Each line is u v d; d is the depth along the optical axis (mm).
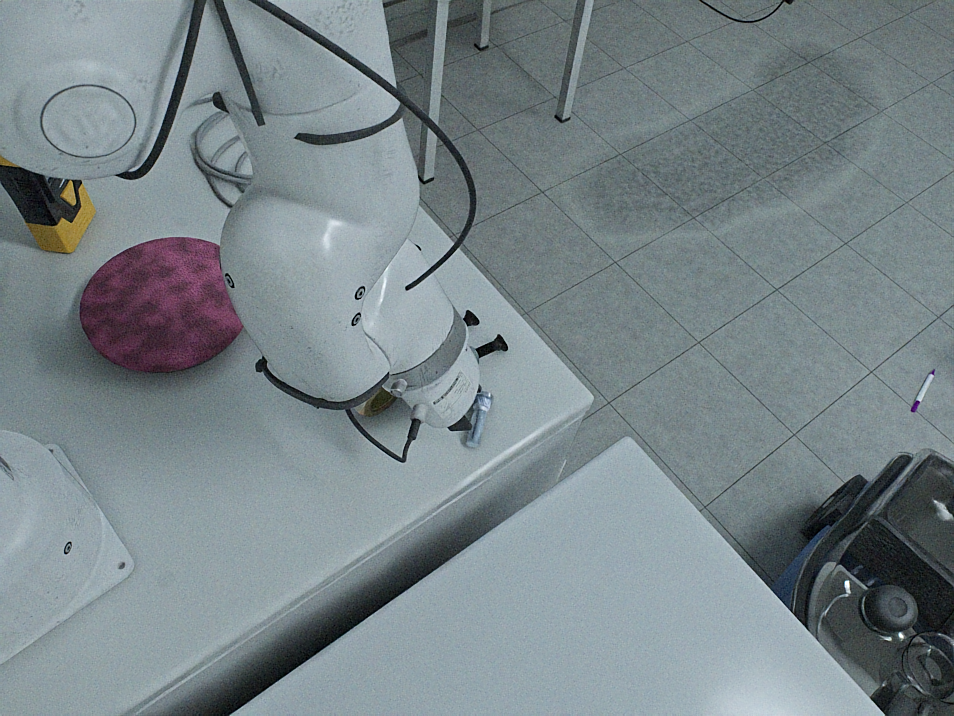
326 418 593
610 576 541
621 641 515
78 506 480
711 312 1797
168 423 577
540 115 2167
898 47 2564
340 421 592
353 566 548
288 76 282
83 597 493
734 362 1716
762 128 2231
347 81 296
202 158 735
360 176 340
